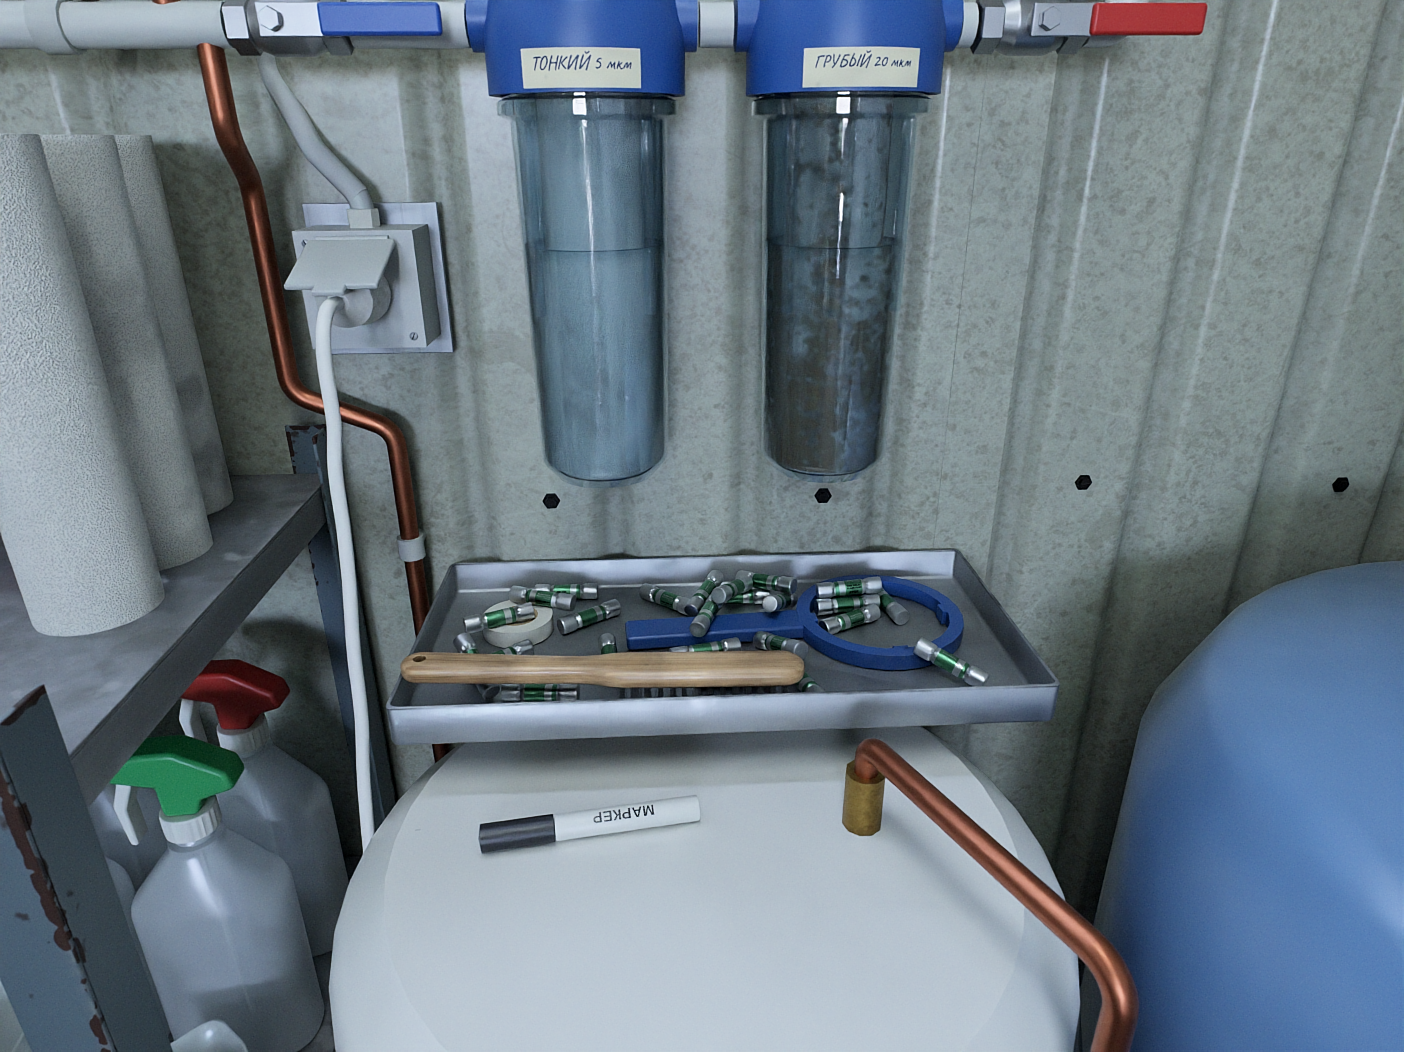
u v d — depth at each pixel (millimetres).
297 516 639
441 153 640
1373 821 448
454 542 748
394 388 694
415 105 622
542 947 471
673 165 640
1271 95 643
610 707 568
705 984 450
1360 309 709
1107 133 647
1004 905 495
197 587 530
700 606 697
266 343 675
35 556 459
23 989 386
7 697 426
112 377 504
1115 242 678
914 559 771
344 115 616
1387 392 738
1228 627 644
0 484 444
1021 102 635
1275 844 471
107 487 468
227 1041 689
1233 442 749
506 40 499
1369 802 458
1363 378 732
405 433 708
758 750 621
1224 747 534
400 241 602
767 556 762
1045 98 635
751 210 667
